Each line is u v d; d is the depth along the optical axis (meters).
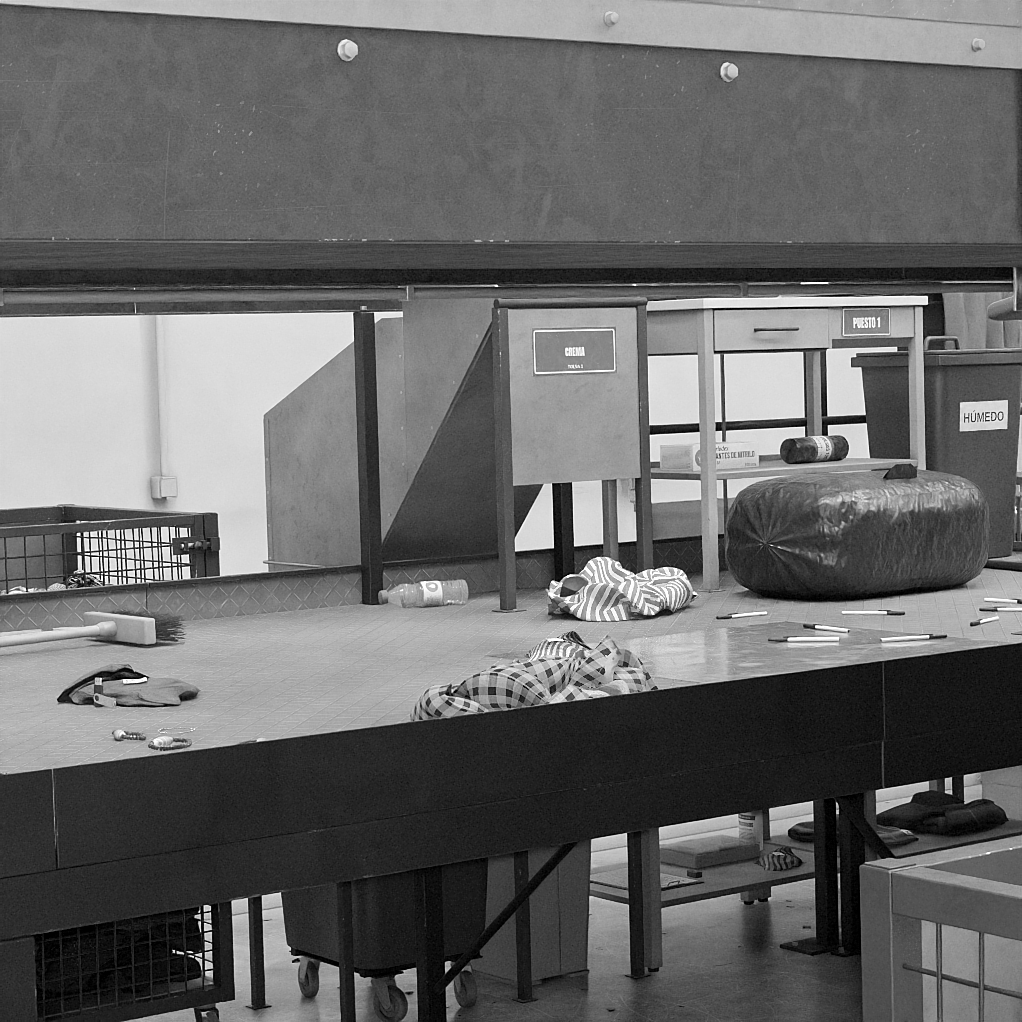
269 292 3.460
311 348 8.421
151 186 2.129
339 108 2.236
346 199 2.244
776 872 7.754
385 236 2.269
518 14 2.341
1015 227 2.751
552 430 6.271
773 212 2.543
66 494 7.907
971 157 2.708
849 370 9.875
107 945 6.390
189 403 8.155
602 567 6.073
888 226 2.638
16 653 5.601
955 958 2.390
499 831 3.750
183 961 6.524
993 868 2.396
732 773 4.018
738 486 9.553
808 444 6.956
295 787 3.532
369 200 2.258
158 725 4.410
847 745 4.159
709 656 5.169
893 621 5.741
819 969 7.366
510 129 2.347
